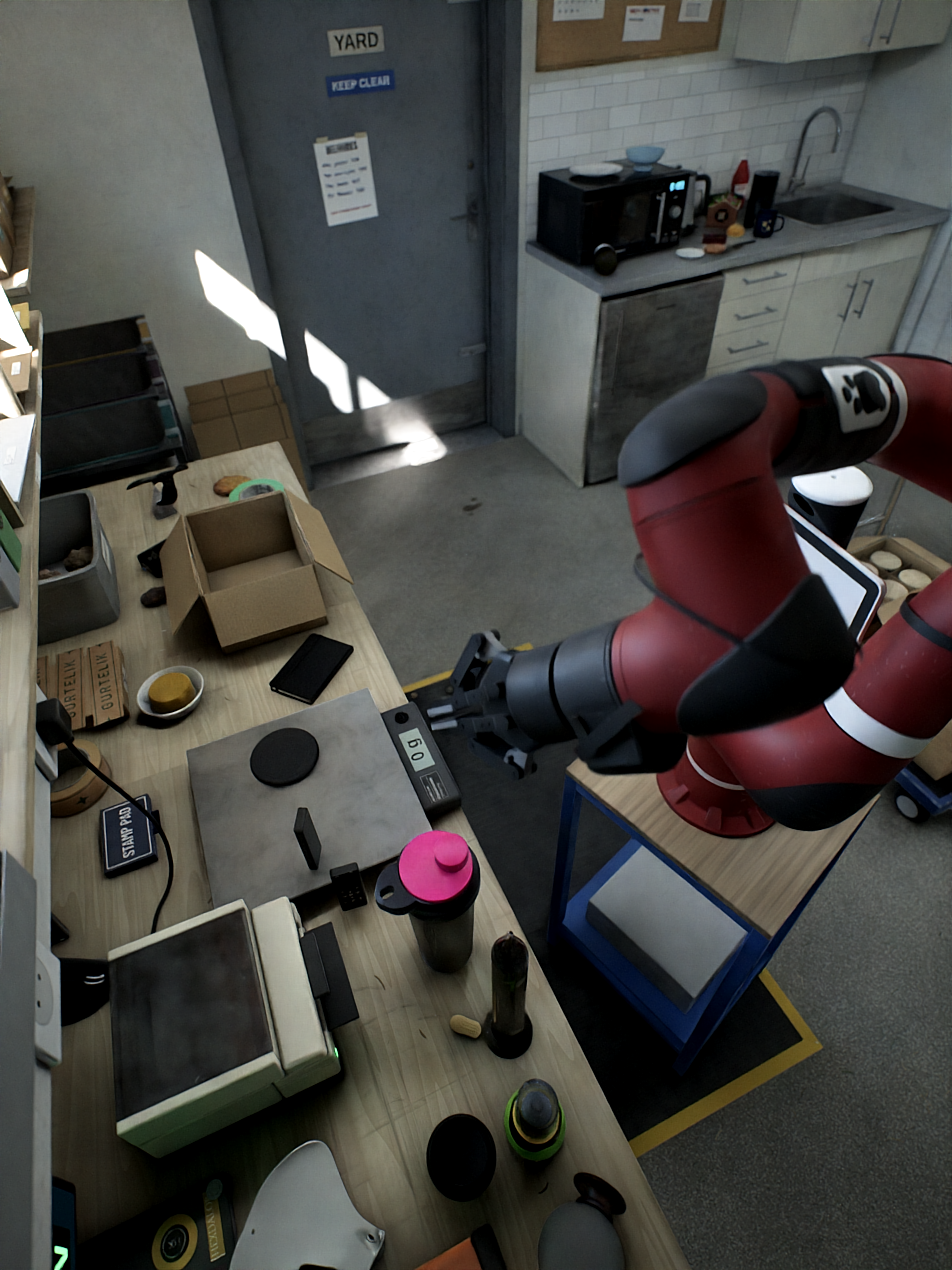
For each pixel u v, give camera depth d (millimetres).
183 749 1151
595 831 1976
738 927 1523
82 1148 766
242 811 1009
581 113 2766
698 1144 1456
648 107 2854
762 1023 1607
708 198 2923
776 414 431
